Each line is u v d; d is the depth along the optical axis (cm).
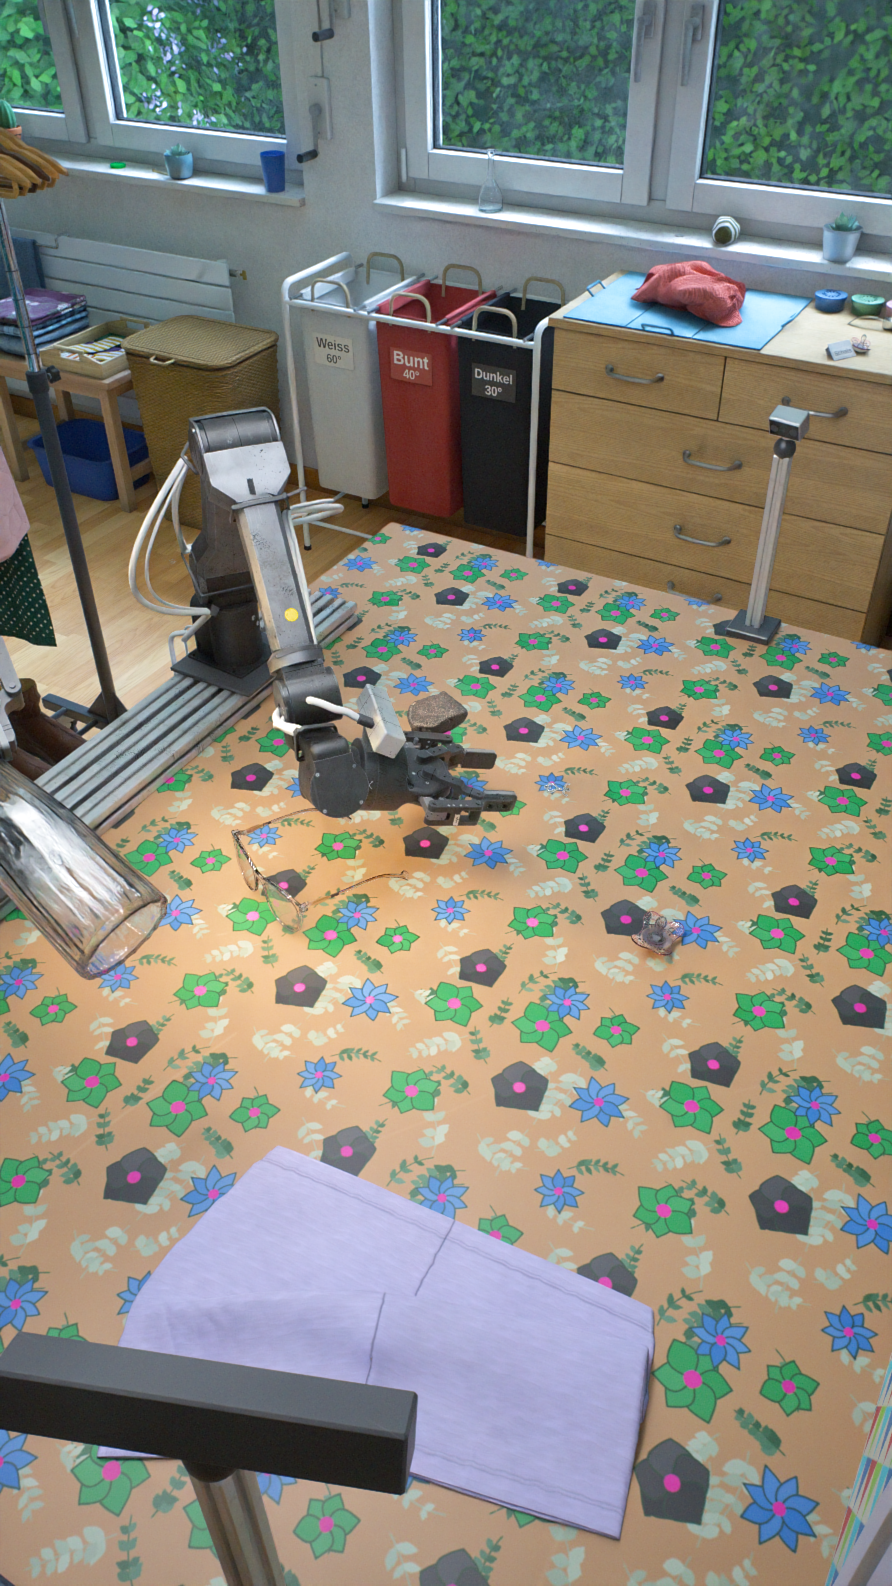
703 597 306.4
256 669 154.2
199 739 145.4
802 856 130.8
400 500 351.7
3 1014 115.0
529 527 328.7
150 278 385.5
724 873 128.8
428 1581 77.7
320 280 322.0
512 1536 79.6
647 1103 106.1
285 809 138.1
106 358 374.3
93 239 398.5
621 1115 105.2
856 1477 81.6
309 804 138.7
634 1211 98.0
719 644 164.1
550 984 117.0
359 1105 106.3
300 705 116.8
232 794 140.3
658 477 294.0
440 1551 79.0
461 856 131.5
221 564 143.5
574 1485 81.6
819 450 270.1
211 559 142.0
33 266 400.1
